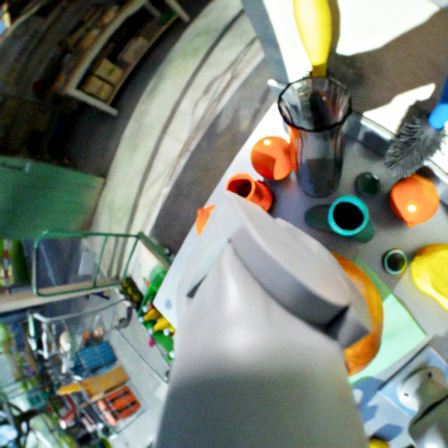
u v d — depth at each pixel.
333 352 0.054
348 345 0.059
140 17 1.594
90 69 1.860
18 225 1.206
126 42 1.801
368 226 0.255
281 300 0.058
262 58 1.107
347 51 0.128
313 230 0.328
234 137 1.270
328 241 0.320
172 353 0.946
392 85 0.135
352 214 0.281
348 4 0.065
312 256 0.082
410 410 0.260
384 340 0.290
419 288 0.265
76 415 2.703
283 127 0.325
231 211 0.080
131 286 1.325
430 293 0.226
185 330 0.064
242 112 1.227
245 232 0.067
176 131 1.453
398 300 0.280
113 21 0.782
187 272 0.114
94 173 2.003
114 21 0.802
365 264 0.299
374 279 0.294
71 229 1.845
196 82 1.341
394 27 0.064
